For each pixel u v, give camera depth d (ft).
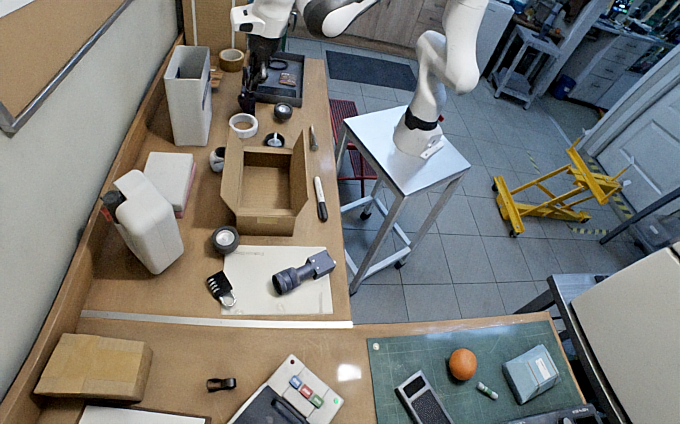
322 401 1.678
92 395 1.537
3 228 1.356
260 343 2.052
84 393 1.483
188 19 3.484
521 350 2.385
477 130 9.499
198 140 2.878
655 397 2.051
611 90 12.585
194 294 2.137
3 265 1.368
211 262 2.305
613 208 8.906
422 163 3.818
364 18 9.941
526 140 9.970
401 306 5.535
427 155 3.891
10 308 1.419
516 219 7.031
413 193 3.526
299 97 3.681
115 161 2.347
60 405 1.575
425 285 5.886
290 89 3.723
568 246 7.422
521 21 10.279
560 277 2.960
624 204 8.585
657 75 7.976
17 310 1.459
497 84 11.091
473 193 7.709
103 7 1.940
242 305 2.174
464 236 6.810
